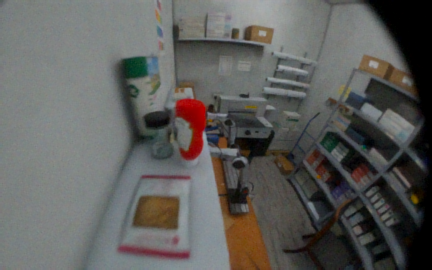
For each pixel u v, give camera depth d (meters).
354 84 1.032
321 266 0.844
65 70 0.139
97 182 0.226
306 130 2.047
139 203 0.226
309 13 1.071
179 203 0.225
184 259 0.182
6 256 0.068
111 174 0.275
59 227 0.139
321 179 1.484
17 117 0.089
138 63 0.259
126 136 0.349
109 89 0.254
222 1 1.204
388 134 0.573
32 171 0.109
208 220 0.226
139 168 0.327
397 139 0.498
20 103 0.089
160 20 0.694
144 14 0.405
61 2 0.095
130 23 0.306
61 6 0.098
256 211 1.758
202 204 0.249
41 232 0.112
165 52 0.951
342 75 1.172
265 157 2.586
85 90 0.185
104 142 0.249
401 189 0.479
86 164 0.198
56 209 0.138
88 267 0.169
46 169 0.127
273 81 1.806
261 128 1.710
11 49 0.065
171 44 1.347
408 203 0.385
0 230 0.069
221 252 0.187
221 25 1.294
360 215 0.876
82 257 0.170
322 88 1.571
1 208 0.073
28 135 0.103
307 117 1.991
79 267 0.160
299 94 1.880
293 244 1.373
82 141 0.188
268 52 1.610
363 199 0.834
